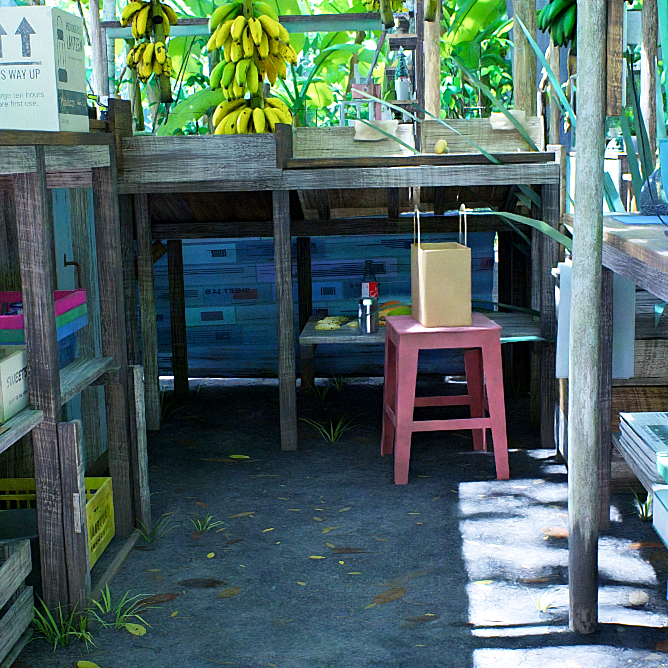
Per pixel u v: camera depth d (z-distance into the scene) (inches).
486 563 103.44
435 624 90.62
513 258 167.82
